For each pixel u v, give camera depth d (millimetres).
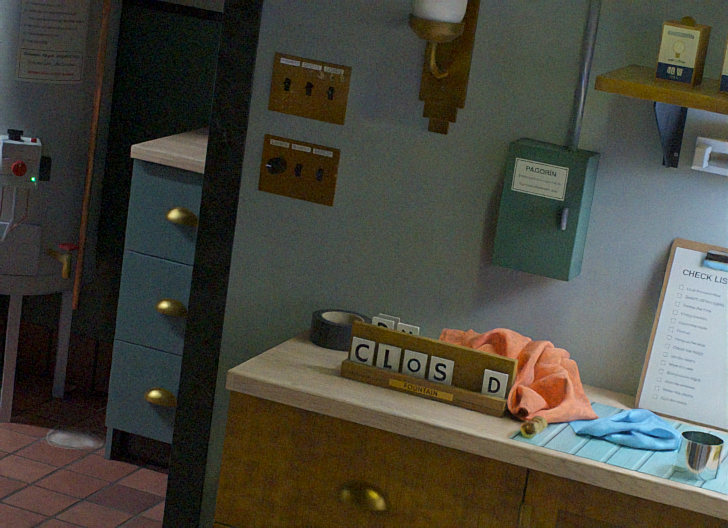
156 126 5902
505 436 3353
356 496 3444
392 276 3839
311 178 3862
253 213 3928
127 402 5485
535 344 3594
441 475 3402
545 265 3632
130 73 5904
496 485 3366
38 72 5455
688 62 3379
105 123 5699
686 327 3584
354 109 3807
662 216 3614
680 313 3590
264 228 3925
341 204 3853
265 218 3920
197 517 4094
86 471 5457
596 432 3390
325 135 3840
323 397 3439
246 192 3926
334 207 3859
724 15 3507
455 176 3753
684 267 3596
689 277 3591
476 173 3736
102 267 6059
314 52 3818
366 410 3412
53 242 5621
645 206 3623
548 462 3301
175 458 4089
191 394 4047
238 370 3508
